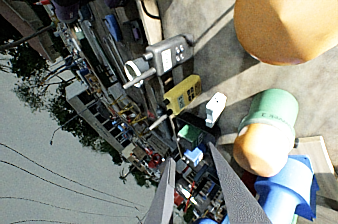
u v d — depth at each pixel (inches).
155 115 36.16
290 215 5.62
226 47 7.55
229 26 6.48
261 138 4.88
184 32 9.10
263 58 2.53
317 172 6.22
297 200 6.01
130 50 21.80
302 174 6.44
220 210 132.76
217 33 7.33
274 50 2.17
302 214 6.30
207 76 10.45
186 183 40.42
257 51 2.51
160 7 8.86
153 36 9.99
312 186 6.18
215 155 3.72
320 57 3.74
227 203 2.36
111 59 33.06
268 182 7.78
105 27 22.78
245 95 8.82
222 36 7.24
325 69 3.82
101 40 29.27
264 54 2.43
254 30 2.21
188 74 12.04
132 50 21.23
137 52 20.46
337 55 3.35
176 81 14.27
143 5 8.02
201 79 11.20
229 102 10.46
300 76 5.09
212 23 7.09
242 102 9.42
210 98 11.94
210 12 6.65
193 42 9.17
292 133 4.73
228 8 5.74
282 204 6.21
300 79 5.18
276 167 4.35
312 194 5.95
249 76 7.66
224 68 8.73
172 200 3.74
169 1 7.93
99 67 69.70
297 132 6.98
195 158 17.57
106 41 26.13
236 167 16.48
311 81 4.68
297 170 6.78
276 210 6.14
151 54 7.25
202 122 14.53
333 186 5.74
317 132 5.63
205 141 18.25
